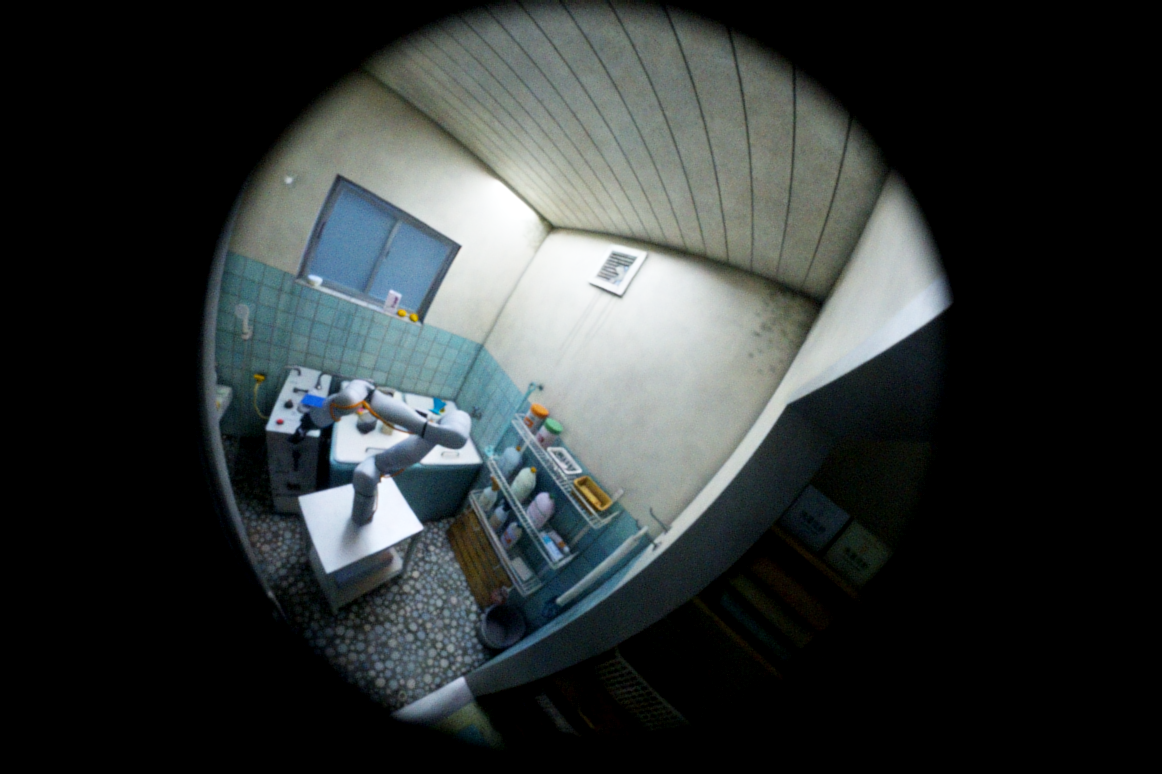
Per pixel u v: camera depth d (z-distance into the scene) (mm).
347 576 620
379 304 1178
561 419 1133
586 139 588
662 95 326
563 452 1047
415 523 829
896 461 358
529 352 1384
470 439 1536
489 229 1304
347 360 1122
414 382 1516
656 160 536
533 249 1574
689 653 519
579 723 483
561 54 306
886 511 343
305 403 443
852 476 438
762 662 292
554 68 352
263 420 839
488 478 1373
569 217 1281
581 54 293
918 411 85
